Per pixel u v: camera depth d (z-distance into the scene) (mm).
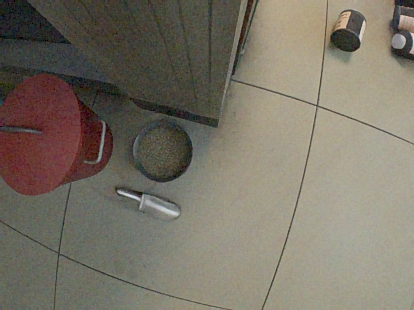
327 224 541
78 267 530
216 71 246
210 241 538
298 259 534
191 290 527
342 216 543
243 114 565
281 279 530
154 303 523
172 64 258
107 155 524
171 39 197
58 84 351
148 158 520
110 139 534
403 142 560
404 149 558
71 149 342
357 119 565
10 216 539
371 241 536
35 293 519
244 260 534
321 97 570
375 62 582
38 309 514
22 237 535
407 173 552
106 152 510
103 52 258
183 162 526
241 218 544
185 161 528
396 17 547
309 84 572
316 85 572
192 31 177
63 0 152
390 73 579
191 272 531
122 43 224
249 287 527
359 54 583
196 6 142
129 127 562
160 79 317
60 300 519
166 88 354
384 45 588
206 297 525
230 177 552
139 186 550
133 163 555
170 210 541
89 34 215
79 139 346
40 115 336
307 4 597
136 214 544
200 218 543
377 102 570
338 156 557
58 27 204
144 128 508
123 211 544
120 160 555
